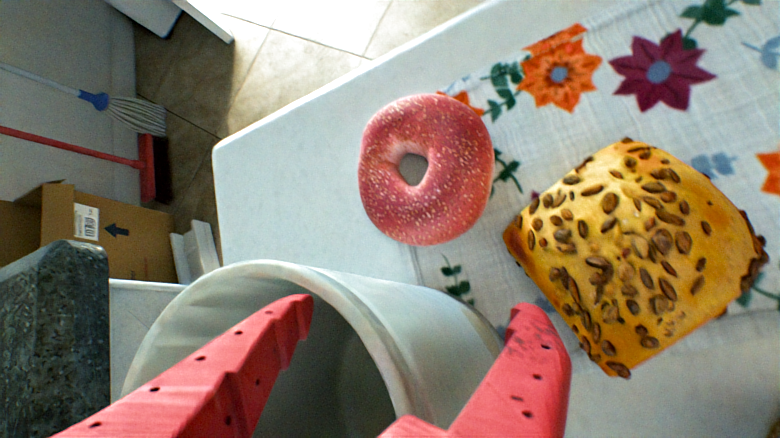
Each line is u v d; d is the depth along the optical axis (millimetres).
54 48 1624
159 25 1807
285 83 1519
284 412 211
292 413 216
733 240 159
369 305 123
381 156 260
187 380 77
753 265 159
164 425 65
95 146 1636
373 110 295
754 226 192
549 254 192
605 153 204
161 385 76
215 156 353
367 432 241
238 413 82
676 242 157
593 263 172
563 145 235
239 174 336
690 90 215
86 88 1689
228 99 1627
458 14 1280
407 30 1345
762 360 182
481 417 65
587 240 175
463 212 227
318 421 231
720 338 189
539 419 65
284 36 1573
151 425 65
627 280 163
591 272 175
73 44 1706
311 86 1464
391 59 298
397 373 104
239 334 92
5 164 1333
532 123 245
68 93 1612
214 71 1697
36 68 1532
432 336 139
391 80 294
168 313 143
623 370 174
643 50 228
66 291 315
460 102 248
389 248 267
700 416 187
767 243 189
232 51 1678
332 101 312
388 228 245
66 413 287
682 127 213
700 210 162
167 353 151
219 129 1612
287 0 1608
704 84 213
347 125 302
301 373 225
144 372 146
